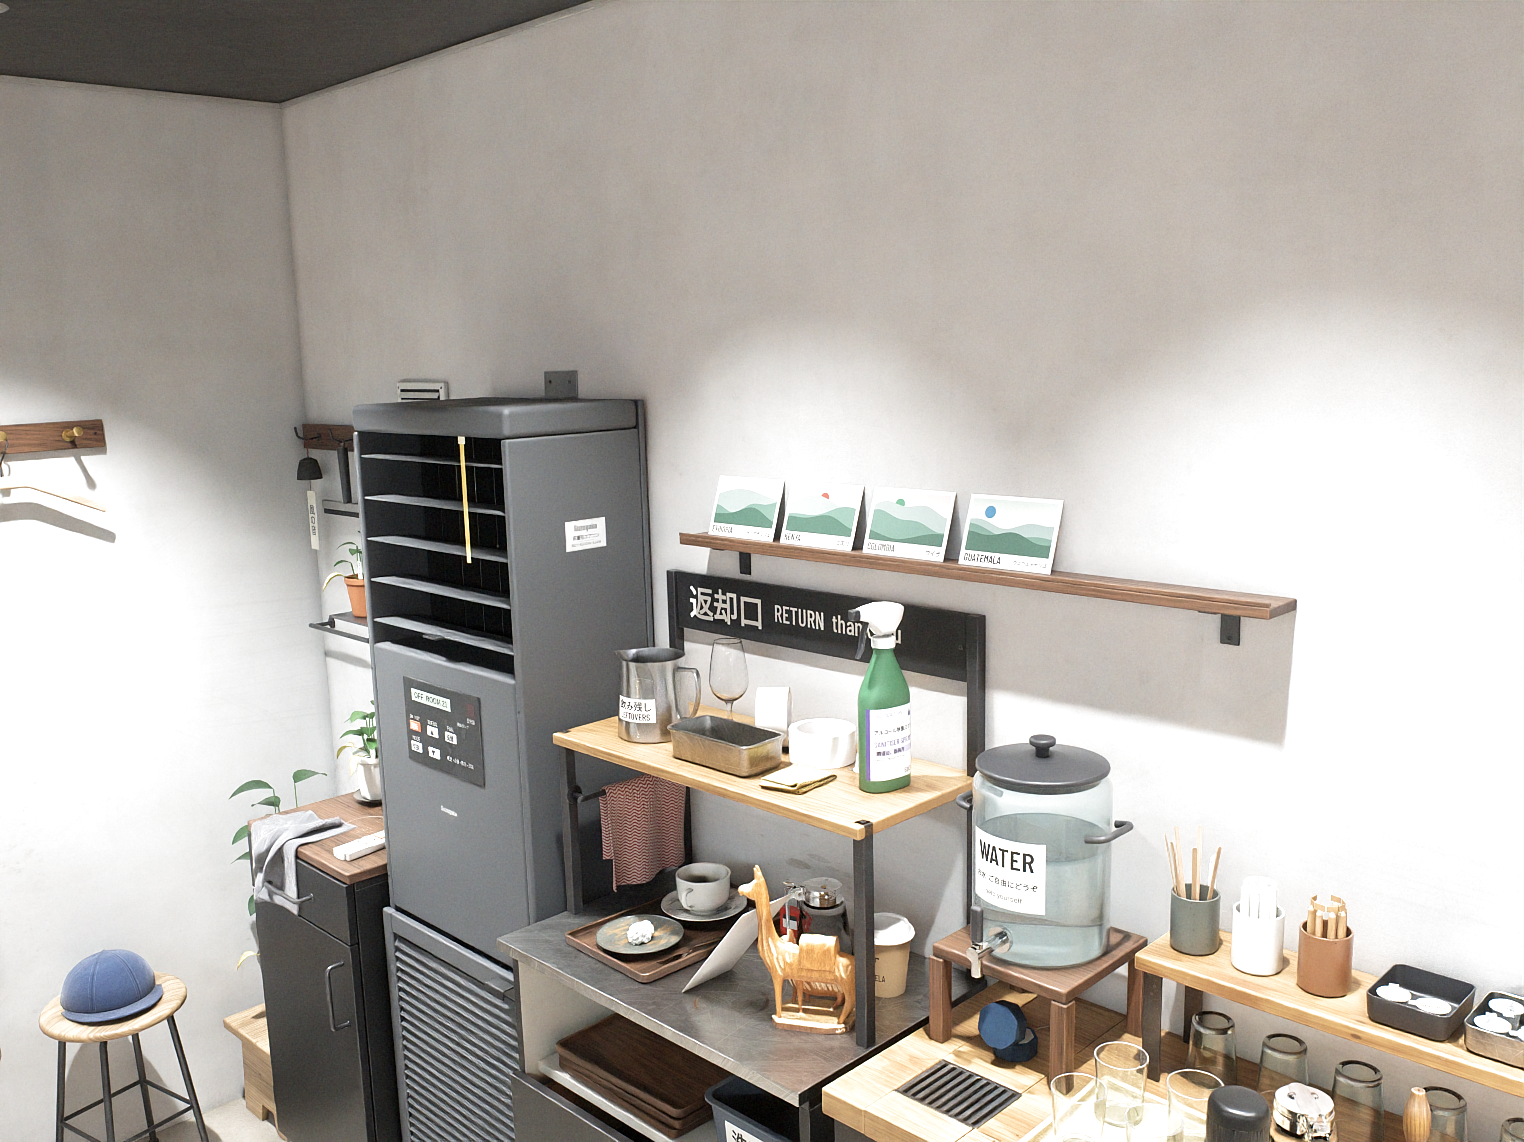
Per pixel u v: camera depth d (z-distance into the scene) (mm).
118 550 2947
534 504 2166
